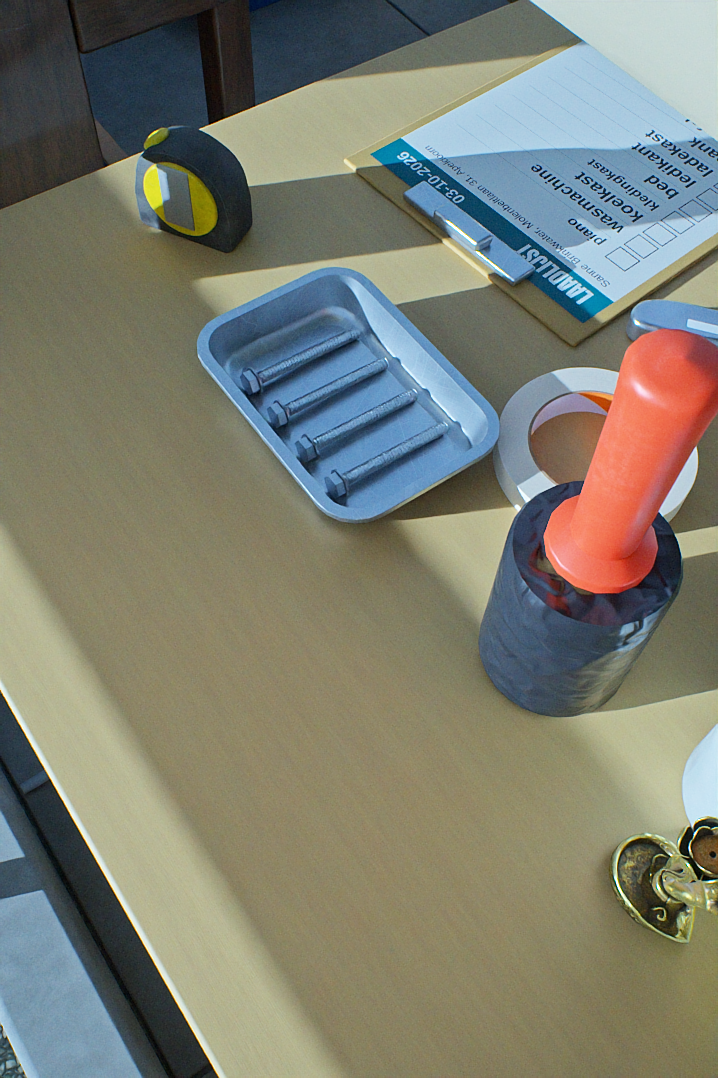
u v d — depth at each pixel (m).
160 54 2.229
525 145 0.734
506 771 0.494
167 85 2.173
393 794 0.487
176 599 0.538
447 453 0.590
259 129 0.741
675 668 0.526
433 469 0.583
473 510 0.573
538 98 0.763
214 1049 0.428
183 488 0.575
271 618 0.534
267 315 0.617
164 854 0.469
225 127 0.741
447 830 0.478
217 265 0.668
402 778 0.491
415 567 0.553
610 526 0.396
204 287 0.657
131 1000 1.248
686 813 0.480
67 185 0.704
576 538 0.420
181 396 0.610
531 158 0.726
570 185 0.713
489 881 0.467
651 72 0.142
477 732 0.504
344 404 0.606
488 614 0.491
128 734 0.498
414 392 0.603
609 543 0.406
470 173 0.716
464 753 0.498
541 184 0.712
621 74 0.781
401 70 0.783
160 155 0.626
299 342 0.631
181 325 0.639
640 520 0.391
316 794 0.486
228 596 0.540
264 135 0.738
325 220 0.693
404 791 0.488
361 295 0.625
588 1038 0.434
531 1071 0.427
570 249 0.679
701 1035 0.436
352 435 0.594
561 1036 0.434
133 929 1.283
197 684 0.513
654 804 0.488
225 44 1.188
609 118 0.753
